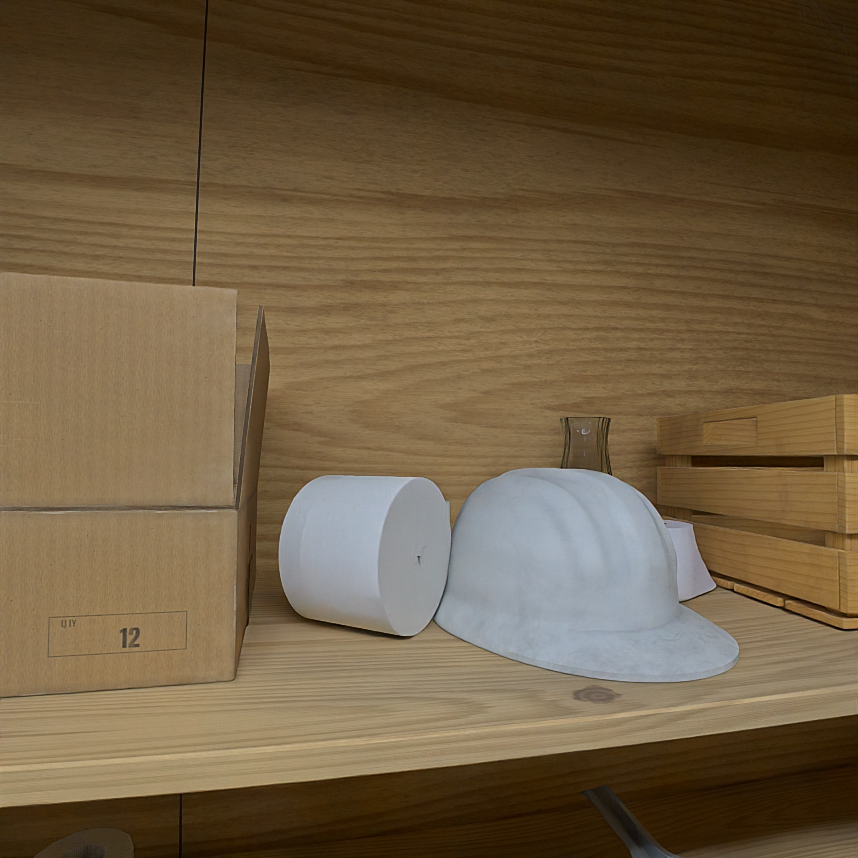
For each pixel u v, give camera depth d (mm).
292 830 704
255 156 734
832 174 939
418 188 780
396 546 426
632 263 846
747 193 898
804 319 910
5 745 269
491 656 407
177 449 348
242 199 728
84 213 686
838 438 470
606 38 856
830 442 478
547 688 351
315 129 753
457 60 801
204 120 722
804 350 907
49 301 324
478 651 418
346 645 428
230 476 357
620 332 836
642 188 856
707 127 888
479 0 813
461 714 314
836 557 469
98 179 691
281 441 724
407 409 762
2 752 262
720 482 624
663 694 341
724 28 905
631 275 845
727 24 907
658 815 759
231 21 735
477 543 465
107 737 280
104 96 697
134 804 667
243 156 731
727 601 567
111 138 697
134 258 696
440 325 777
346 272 753
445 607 484
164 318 341
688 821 745
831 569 474
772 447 546
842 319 928
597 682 360
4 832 635
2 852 633
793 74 932
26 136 675
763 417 559
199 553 352
